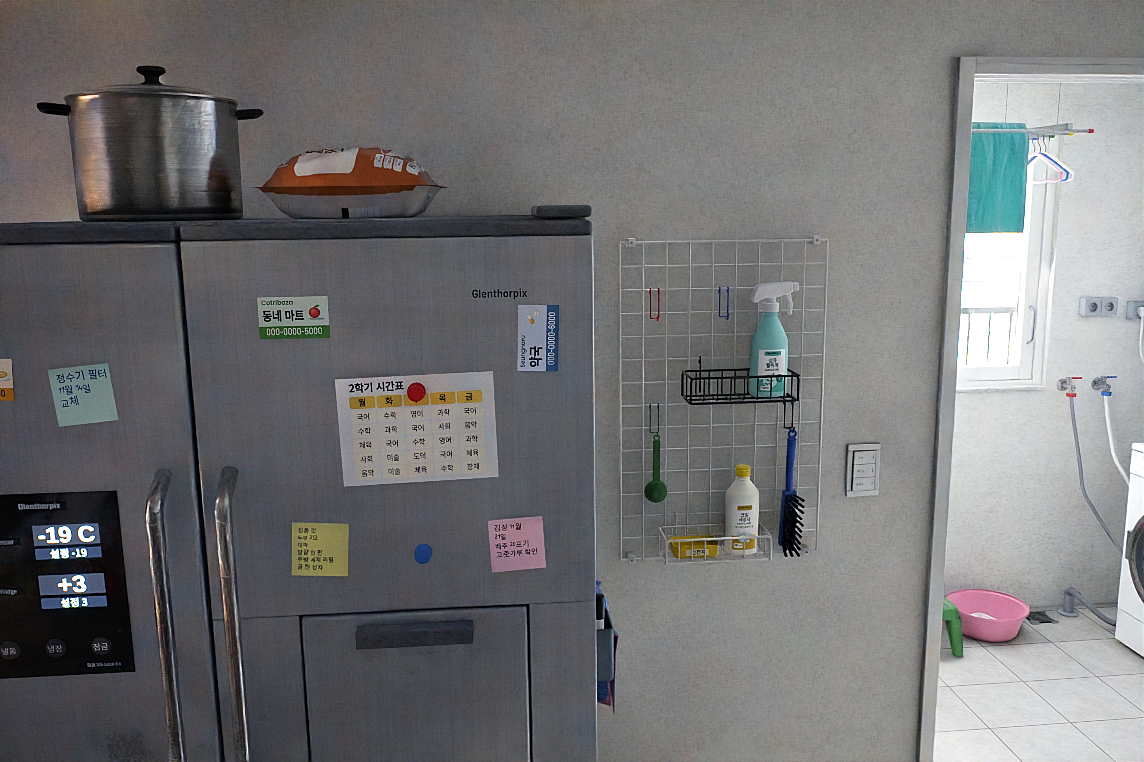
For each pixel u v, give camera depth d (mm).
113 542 1277
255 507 1290
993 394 4099
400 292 1258
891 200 2067
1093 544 4276
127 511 1274
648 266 2016
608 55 1954
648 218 2022
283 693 1341
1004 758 3125
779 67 1993
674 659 2209
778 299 2081
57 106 1465
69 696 1311
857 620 2238
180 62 1875
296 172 1513
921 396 2154
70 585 1281
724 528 2163
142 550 1285
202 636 1314
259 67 1891
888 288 2101
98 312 1224
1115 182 3985
